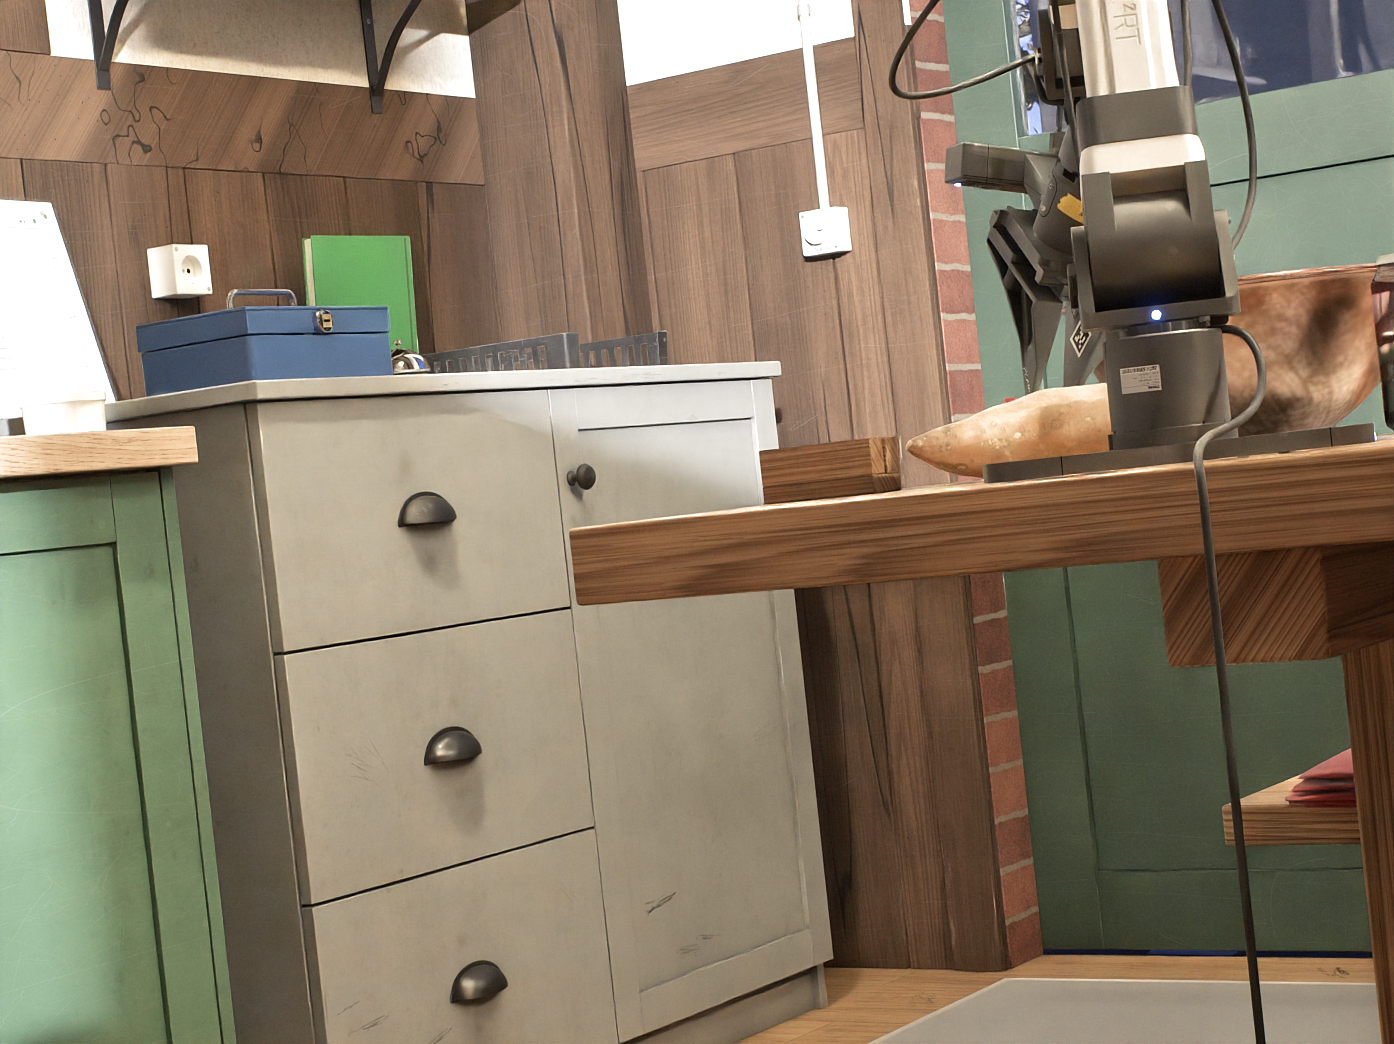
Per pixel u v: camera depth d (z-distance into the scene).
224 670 3.000
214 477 2.987
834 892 4.145
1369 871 1.543
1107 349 1.377
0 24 3.404
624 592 1.488
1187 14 1.475
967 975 3.977
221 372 3.031
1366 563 1.368
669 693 3.569
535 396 3.364
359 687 3.045
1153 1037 3.402
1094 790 4.025
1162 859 3.969
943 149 4.022
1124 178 1.397
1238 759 3.888
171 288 3.567
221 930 2.803
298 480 2.989
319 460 3.021
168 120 3.644
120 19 3.530
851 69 4.018
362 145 3.976
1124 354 1.365
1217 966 3.842
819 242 4.015
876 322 4.027
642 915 3.477
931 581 3.988
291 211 3.837
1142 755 3.975
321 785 2.980
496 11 4.167
